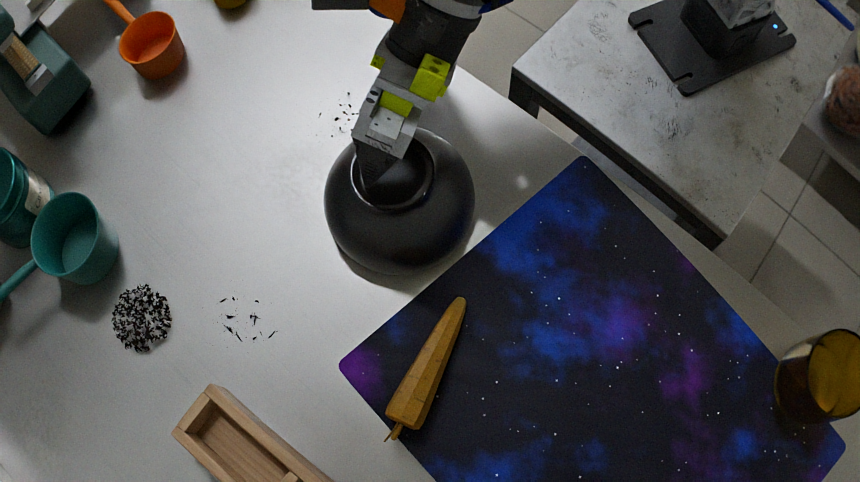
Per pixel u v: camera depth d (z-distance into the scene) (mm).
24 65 598
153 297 607
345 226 566
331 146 645
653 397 558
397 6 481
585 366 570
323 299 600
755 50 761
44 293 613
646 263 595
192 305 603
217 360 587
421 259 573
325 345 588
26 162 661
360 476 552
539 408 561
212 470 518
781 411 546
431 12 462
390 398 569
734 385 557
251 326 595
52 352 594
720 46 732
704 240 750
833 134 1365
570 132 1626
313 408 571
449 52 497
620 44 779
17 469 557
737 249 1519
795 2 797
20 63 600
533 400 563
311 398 574
